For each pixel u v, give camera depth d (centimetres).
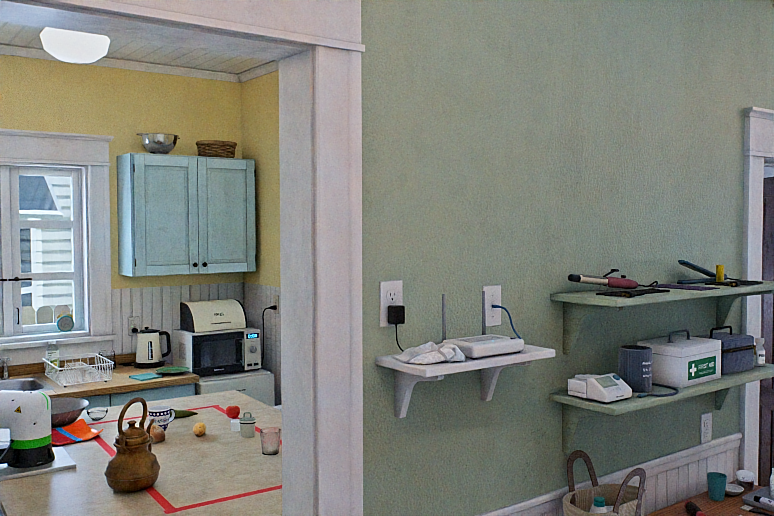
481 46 204.3
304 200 176.1
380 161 185.3
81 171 457.8
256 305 500.7
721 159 278.4
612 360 243.2
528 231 217.7
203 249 466.6
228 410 332.5
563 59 224.4
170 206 453.3
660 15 252.8
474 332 206.1
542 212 221.0
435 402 198.5
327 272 175.3
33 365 436.4
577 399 217.3
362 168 182.1
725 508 257.7
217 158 472.3
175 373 433.1
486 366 181.5
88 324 455.8
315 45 171.8
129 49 434.1
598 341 238.5
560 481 229.7
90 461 275.2
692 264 258.9
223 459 277.2
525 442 219.8
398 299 189.3
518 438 217.9
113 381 415.6
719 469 284.5
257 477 257.4
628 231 246.0
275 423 327.0
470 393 206.0
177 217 456.1
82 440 300.0
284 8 165.7
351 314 179.4
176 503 233.6
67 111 444.7
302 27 168.5
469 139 202.8
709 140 273.1
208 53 444.8
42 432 267.4
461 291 202.8
